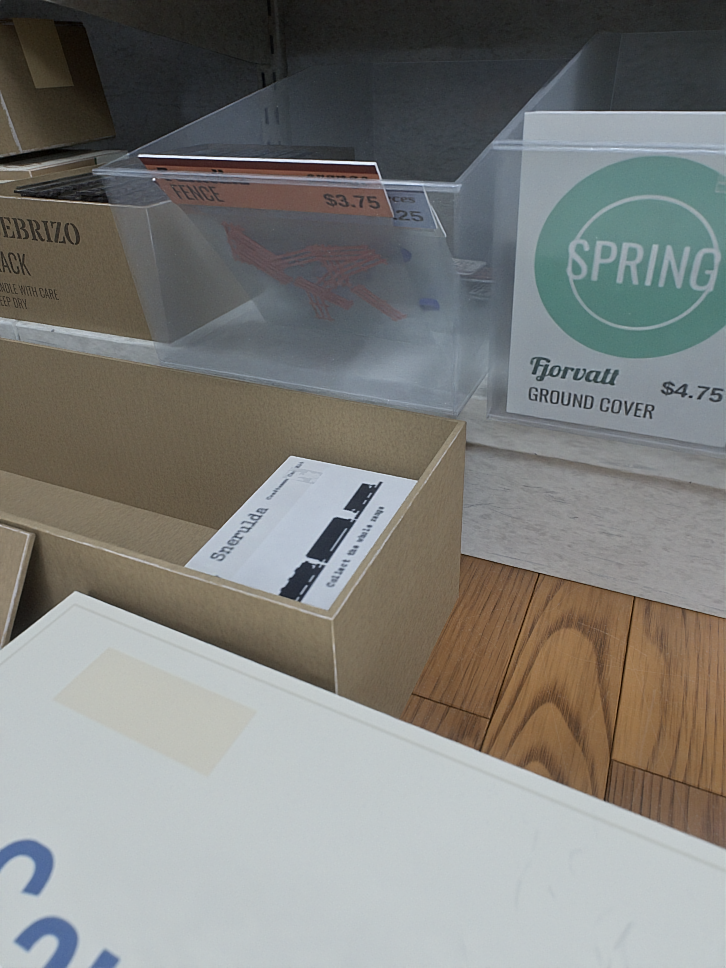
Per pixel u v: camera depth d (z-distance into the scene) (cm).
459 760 20.0
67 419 48.0
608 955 15.6
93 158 60.2
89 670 23.3
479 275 47.8
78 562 27.5
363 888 17.0
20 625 32.4
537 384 32.0
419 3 62.8
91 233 42.3
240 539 32.7
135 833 18.3
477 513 42.5
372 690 28.7
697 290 26.4
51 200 42.3
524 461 39.3
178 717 21.5
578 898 16.7
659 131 23.4
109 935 16.2
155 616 27.1
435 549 34.0
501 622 39.4
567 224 26.7
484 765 19.8
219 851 17.9
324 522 33.8
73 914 16.6
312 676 24.7
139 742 20.8
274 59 69.4
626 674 35.9
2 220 44.8
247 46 65.7
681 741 32.3
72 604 26.2
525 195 26.6
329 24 66.8
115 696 22.3
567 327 29.5
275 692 22.3
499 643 38.0
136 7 52.4
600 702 34.4
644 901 16.6
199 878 17.3
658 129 23.4
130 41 76.1
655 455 33.9
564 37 59.6
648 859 17.4
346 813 18.7
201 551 31.9
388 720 21.3
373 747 20.4
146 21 53.6
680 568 38.6
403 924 16.3
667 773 30.9
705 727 33.0
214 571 30.7
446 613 39.1
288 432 39.9
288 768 19.9
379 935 16.1
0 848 18.1
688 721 33.3
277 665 25.2
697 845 17.7
